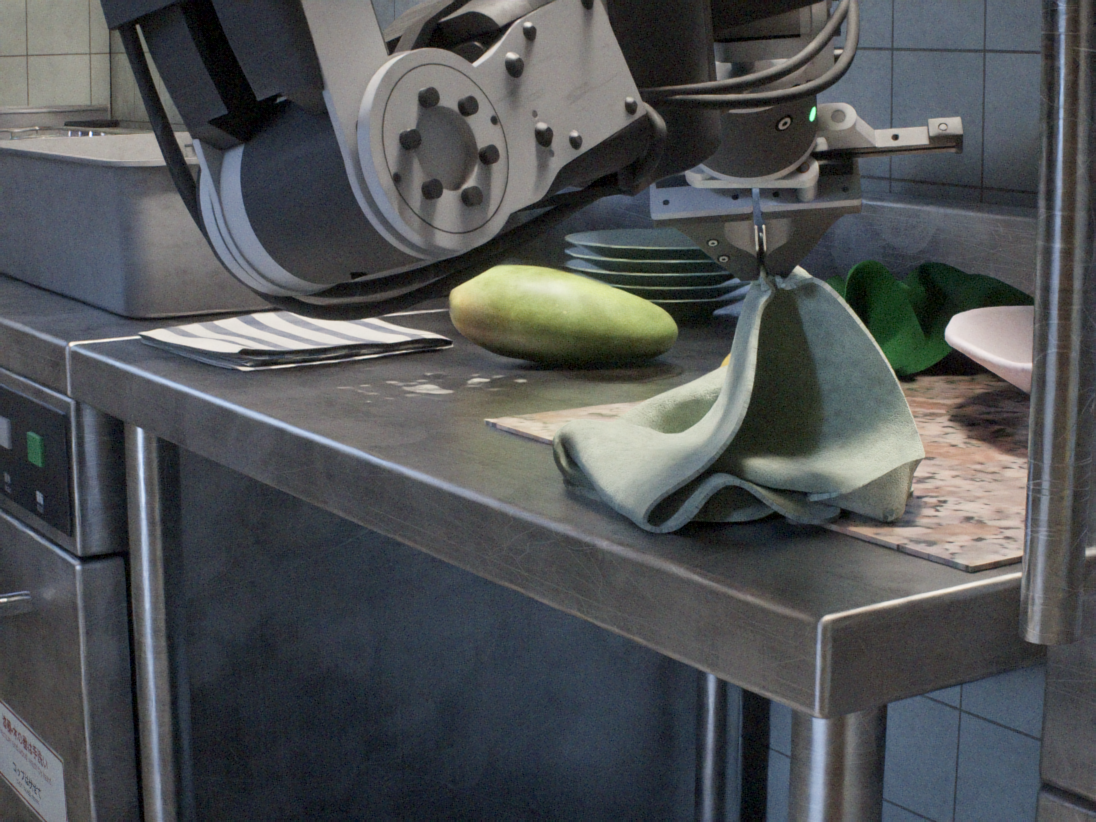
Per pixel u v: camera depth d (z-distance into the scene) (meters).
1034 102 1.375
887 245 1.443
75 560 1.394
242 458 1.111
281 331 1.347
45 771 1.505
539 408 1.101
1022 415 1.065
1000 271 1.349
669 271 1.433
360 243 0.546
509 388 1.166
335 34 0.529
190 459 1.420
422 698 1.564
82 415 1.369
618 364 1.248
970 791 1.502
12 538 1.511
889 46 1.496
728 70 0.736
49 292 1.637
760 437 0.897
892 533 0.805
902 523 0.822
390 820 1.565
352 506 1.000
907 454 0.860
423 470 0.941
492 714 1.604
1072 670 0.729
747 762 1.742
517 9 0.574
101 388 1.300
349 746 1.533
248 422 1.099
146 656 1.364
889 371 0.874
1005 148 1.405
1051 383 0.645
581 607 0.829
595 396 1.139
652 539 0.809
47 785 1.505
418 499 0.940
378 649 1.534
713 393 0.946
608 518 0.845
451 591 1.563
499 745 1.613
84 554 1.386
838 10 0.698
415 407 1.104
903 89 1.488
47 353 1.390
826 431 0.885
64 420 1.374
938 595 0.728
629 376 1.203
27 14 2.806
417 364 1.254
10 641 1.547
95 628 1.401
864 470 0.860
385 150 0.528
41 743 1.505
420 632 1.553
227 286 1.484
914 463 0.829
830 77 0.662
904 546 0.785
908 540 0.794
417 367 1.242
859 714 0.744
